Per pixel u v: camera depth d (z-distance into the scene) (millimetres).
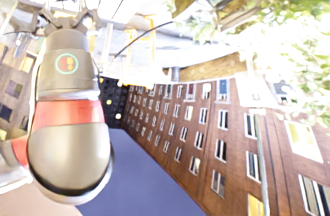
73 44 162
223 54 1805
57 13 2401
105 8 511
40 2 656
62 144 61
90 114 90
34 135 74
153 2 1381
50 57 121
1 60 5434
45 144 62
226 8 302
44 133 72
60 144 61
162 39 2164
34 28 218
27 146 74
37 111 103
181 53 2569
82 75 102
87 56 123
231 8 281
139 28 2064
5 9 3677
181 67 4171
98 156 51
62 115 87
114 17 551
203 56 2353
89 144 61
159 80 4459
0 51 6122
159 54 3081
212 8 352
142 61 4415
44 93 92
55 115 88
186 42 1946
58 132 71
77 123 79
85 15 263
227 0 272
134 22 1942
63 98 91
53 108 95
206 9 378
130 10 465
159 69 4786
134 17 1814
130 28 2171
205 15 408
